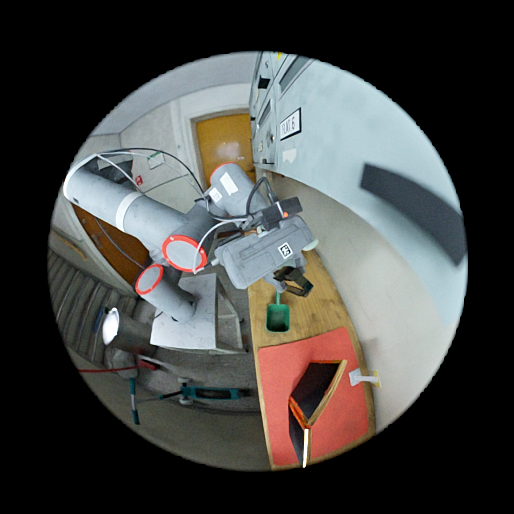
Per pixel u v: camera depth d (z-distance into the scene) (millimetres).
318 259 537
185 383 587
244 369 774
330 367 146
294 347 291
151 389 466
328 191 88
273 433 101
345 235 344
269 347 299
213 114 727
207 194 213
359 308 289
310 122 65
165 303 293
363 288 277
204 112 644
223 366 789
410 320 104
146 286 248
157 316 381
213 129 941
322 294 410
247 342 951
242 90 473
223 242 197
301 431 57
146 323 1003
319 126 58
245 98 578
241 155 1298
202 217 196
